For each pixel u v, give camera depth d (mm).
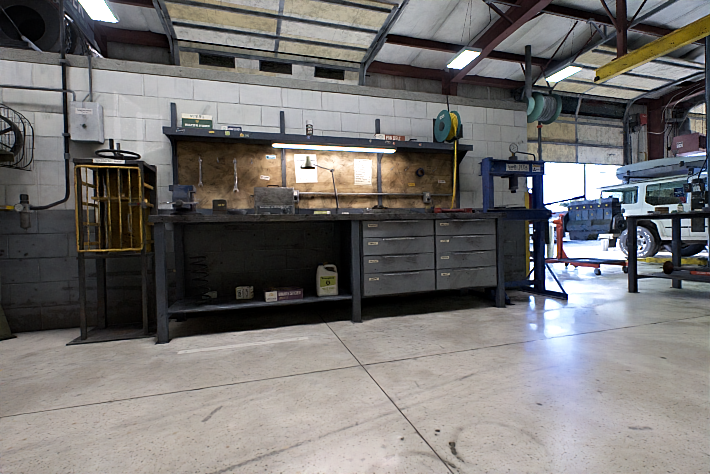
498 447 1144
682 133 9855
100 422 1364
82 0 4310
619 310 2977
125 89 2951
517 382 1626
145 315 2565
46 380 1789
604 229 5226
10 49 2716
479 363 1870
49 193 2798
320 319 2927
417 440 1193
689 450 1104
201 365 1944
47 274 2797
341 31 6258
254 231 3272
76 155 2850
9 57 2714
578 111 9411
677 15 6659
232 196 3180
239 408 1447
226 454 1143
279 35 6274
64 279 2831
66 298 2836
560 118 9294
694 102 10918
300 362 1951
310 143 3186
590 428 1239
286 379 1726
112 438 1252
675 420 1276
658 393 1485
